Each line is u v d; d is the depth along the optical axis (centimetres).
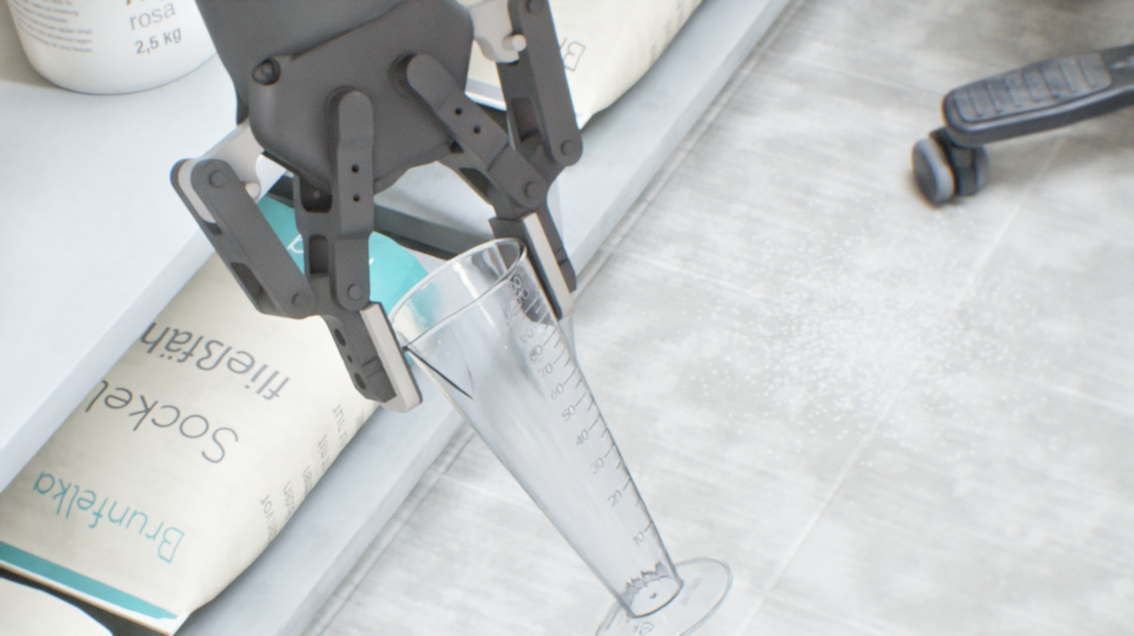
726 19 264.2
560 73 97.4
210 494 217.3
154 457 219.4
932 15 281.5
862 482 241.5
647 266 262.4
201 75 205.0
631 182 251.5
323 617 238.6
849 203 264.8
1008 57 275.9
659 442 247.4
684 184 269.3
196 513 216.8
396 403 96.8
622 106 257.7
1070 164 264.7
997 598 231.3
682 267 261.7
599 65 248.8
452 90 95.1
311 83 93.6
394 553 242.4
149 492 218.2
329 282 95.0
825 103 274.6
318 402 223.7
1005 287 255.0
